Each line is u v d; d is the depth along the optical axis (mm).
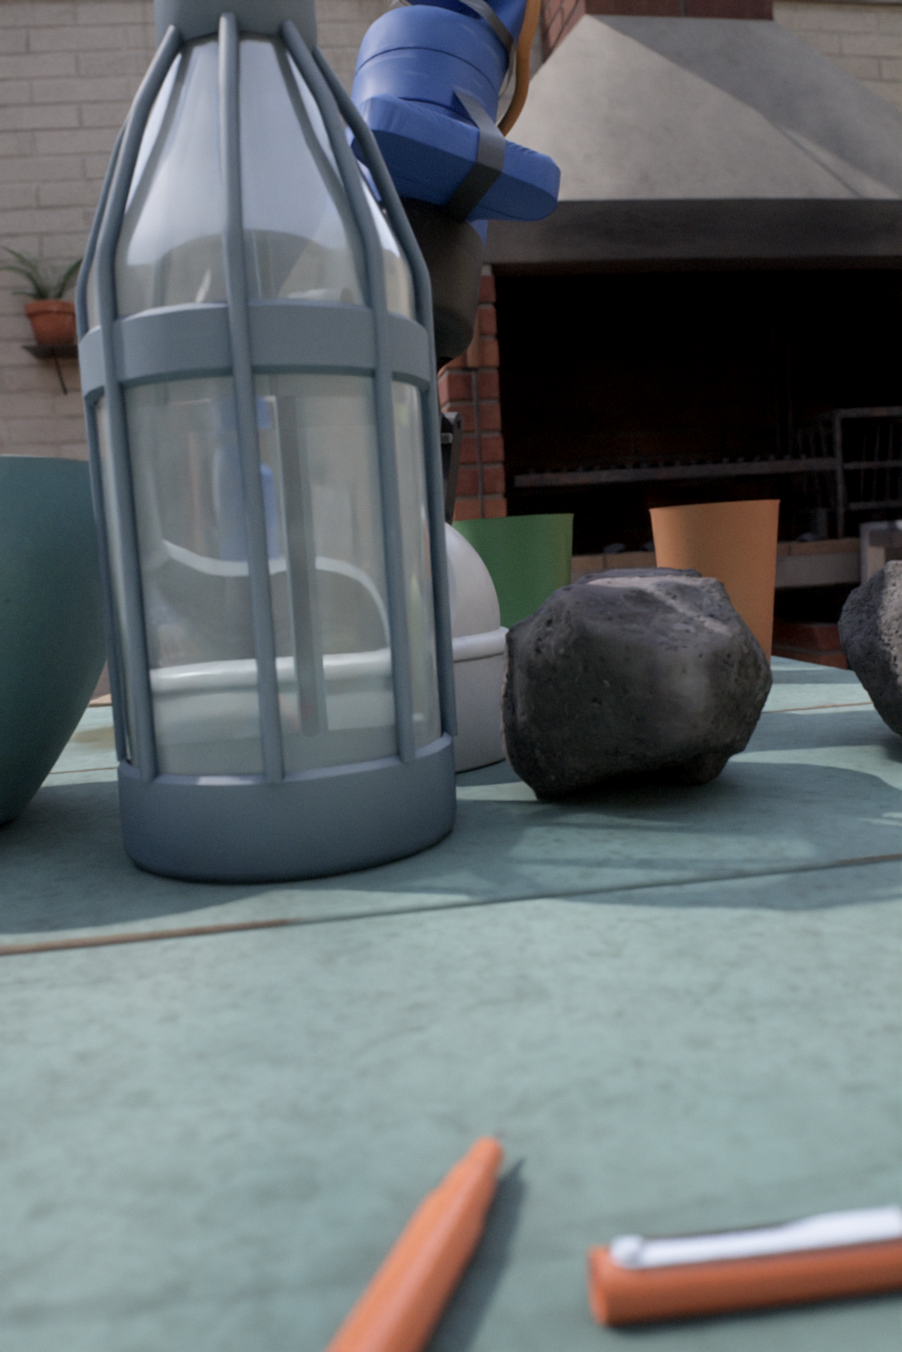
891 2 3119
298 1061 185
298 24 302
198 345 273
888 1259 117
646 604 337
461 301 469
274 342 274
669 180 2359
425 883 279
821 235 2390
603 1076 174
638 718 323
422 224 459
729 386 3071
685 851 294
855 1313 115
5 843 350
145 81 291
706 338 3049
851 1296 118
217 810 285
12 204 2843
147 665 293
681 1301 115
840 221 2394
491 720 424
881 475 2946
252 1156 156
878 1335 112
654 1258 117
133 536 289
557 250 2310
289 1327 120
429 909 264
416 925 248
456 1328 118
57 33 2821
